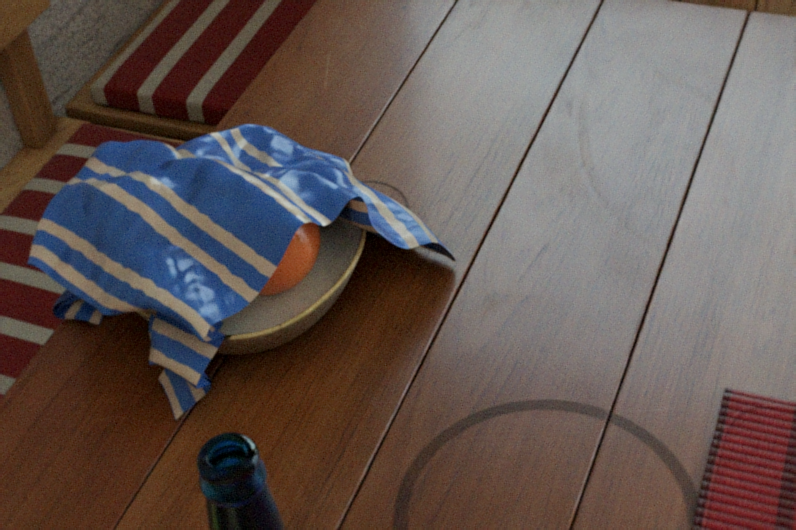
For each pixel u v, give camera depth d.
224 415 0.860
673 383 0.851
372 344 0.898
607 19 1.184
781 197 0.981
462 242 0.970
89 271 0.860
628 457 0.808
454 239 0.974
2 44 1.449
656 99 1.086
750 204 0.978
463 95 1.112
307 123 1.099
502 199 1.006
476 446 0.824
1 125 1.558
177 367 0.830
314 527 0.787
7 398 0.887
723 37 1.148
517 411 0.843
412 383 0.869
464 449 0.823
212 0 1.751
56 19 1.620
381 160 1.053
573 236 0.966
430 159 1.049
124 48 1.753
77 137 1.546
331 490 0.807
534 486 0.797
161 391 0.881
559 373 0.865
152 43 1.685
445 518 0.784
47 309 1.321
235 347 0.853
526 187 1.013
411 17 1.212
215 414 0.861
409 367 0.879
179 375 0.871
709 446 0.810
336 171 0.939
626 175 1.015
